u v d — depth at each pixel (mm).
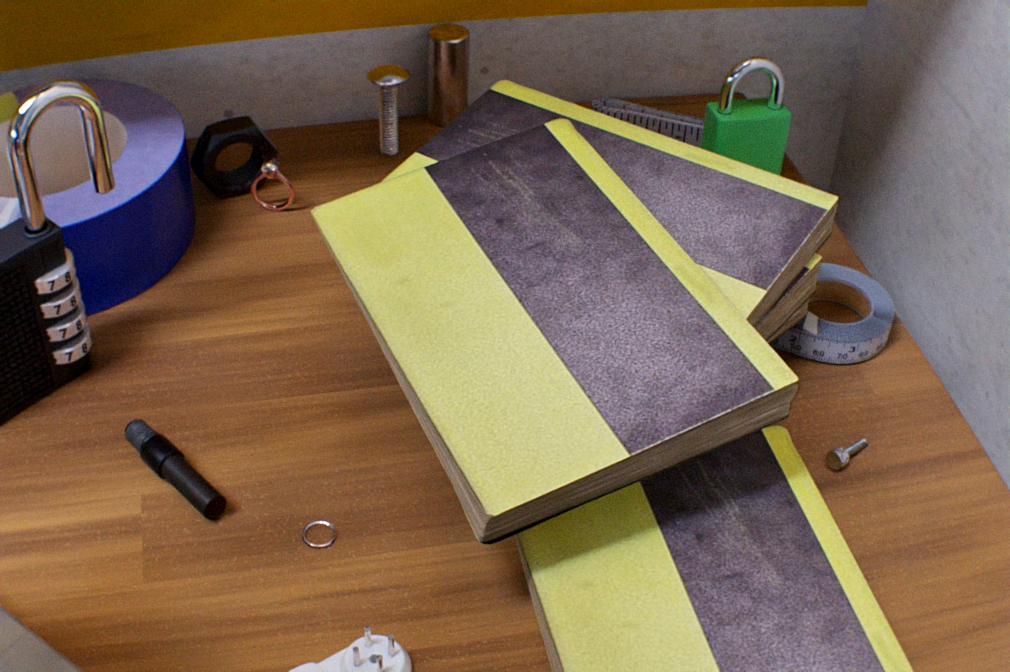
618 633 383
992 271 574
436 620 405
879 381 500
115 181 503
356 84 627
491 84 645
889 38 639
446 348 413
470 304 425
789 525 418
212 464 452
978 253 585
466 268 438
